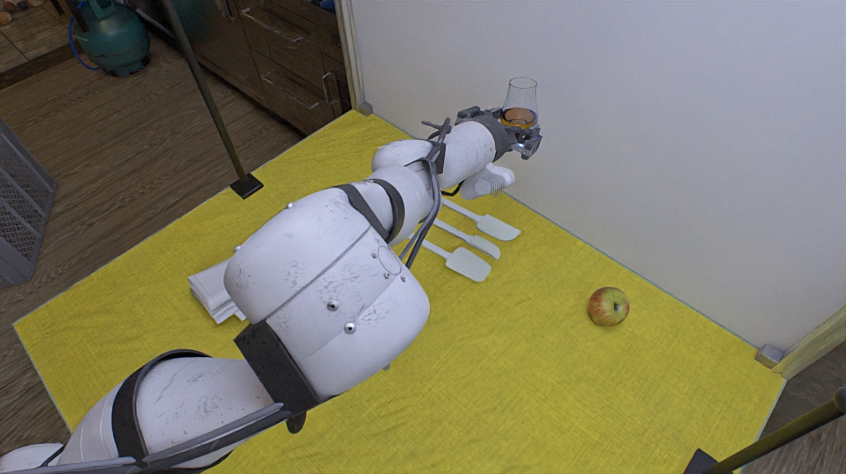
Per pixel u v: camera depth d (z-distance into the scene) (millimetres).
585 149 901
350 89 1309
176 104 2650
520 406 834
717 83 664
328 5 1493
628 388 848
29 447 452
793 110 616
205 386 327
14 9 3406
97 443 333
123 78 2829
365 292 261
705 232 822
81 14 2639
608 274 998
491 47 914
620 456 779
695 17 634
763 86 625
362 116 1345
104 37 2618
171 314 967
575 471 767
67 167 2356
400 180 453
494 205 1125
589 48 771
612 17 714
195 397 322
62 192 2248
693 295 924
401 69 1149
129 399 325
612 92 789
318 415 834
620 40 727
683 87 701
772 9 568
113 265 1047
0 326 1807
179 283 1013
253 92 2374
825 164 627
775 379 849
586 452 784
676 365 871
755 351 883
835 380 1003
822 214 667
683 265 898
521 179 1080
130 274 1031
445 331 928
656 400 833
